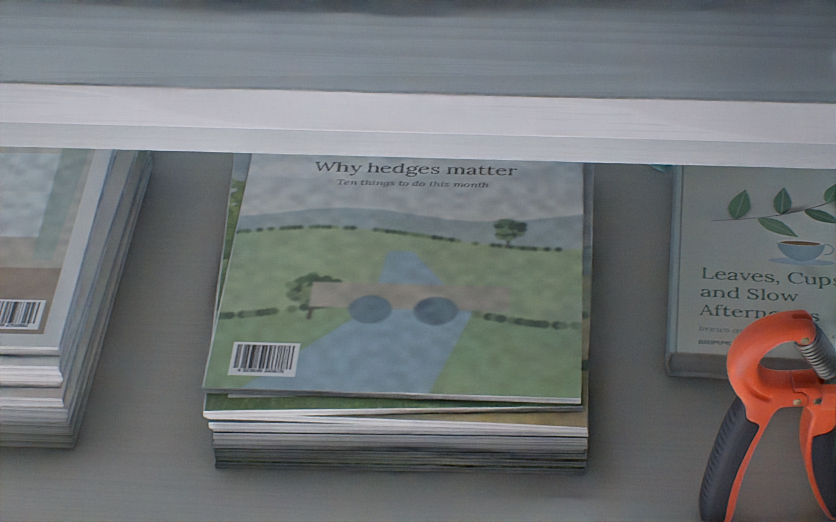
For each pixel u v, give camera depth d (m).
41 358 1.341
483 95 1.032
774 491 1.332
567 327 1.366
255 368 1.345
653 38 1.063
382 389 1.326
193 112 1.054
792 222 1.501
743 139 1.035
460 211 1.461
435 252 1.428
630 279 1.494
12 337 1.345
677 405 1.395
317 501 1.338
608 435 1.375
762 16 1.075
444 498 1.337
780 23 1.070
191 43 1.073
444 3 1.094
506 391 1.322
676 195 1.529
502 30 1.073
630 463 1.355
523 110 1.035
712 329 1.417
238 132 1.096
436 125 1.046
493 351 1.351
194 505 1.339
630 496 1.333
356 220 1.457
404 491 1.343
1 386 1.356
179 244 1.540
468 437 1.337
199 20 1.089
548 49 1.058
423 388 1.326
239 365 1.348
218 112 1.052
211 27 1.083
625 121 1.034
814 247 1.479
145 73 1.054
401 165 1.504
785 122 1.026
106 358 1.448
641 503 1.328
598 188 1.575
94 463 1.371
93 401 1.415
